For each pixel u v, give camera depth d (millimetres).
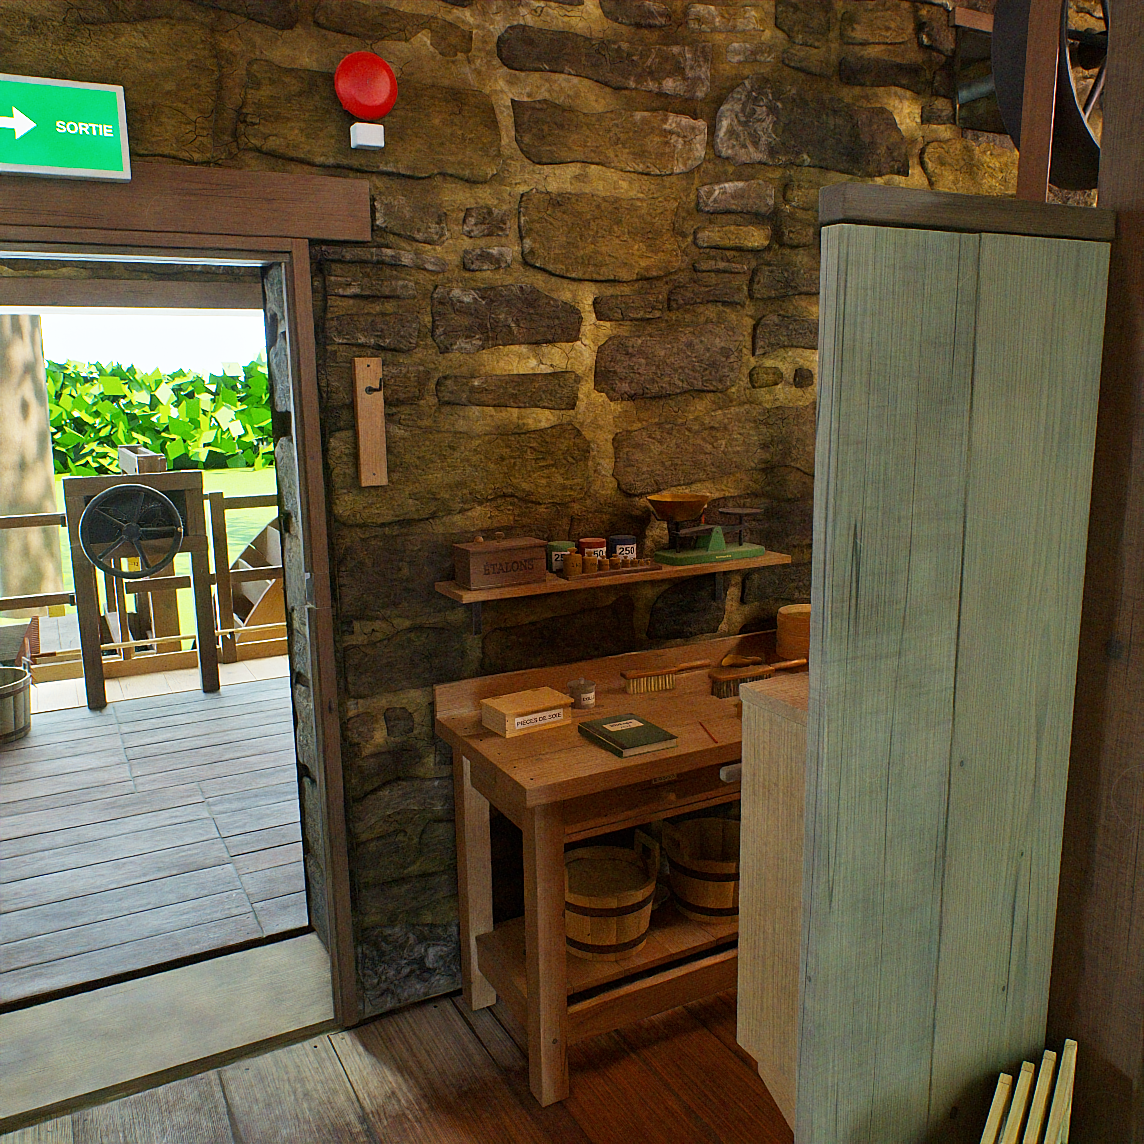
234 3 2252
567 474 2846
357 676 2639
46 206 2137
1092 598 1232
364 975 2788
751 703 1219
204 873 3690
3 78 2021
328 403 2494
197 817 4176
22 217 2120
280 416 2998
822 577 1048
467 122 2543
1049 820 1281
